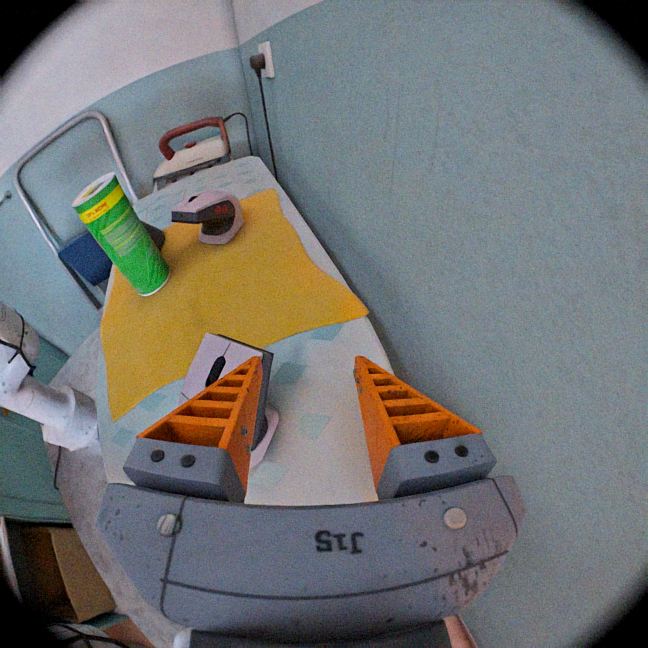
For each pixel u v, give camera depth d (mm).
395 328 352
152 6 223
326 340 283
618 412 81
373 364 122
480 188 134
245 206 434
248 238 381
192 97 543
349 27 134
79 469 351
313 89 257
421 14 79
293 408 246
